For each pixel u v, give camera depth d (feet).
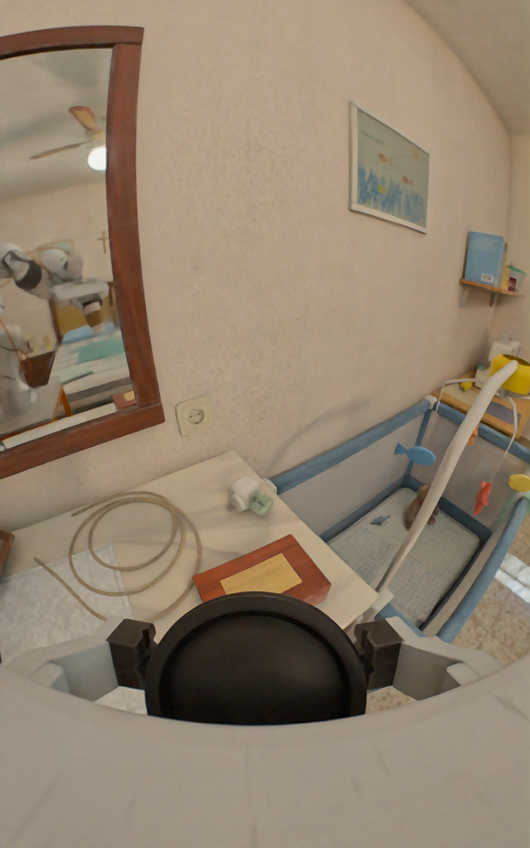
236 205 1.500
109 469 1.810
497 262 2.970
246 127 1.234
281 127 1.332
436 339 3.809
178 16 0.539
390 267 2.548
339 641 0.200
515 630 2.748
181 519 1.707
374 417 3.604
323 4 0.704
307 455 3.084
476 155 2.574
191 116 1.044
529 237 3.830
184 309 1.656
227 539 1.594
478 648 2.706
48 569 1.237
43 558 1.318
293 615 0.217
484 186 3.018
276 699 0.166
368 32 0.988
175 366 1.795
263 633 0.212
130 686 0.179
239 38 0.794
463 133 2.220
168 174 1.189
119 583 1.274
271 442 2.655
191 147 1.161
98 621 1.065
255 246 1.713
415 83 1.510
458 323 4.118
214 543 1.566
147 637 0.219
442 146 2.147
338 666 0.192
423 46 1.214
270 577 1.204
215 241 1.553
